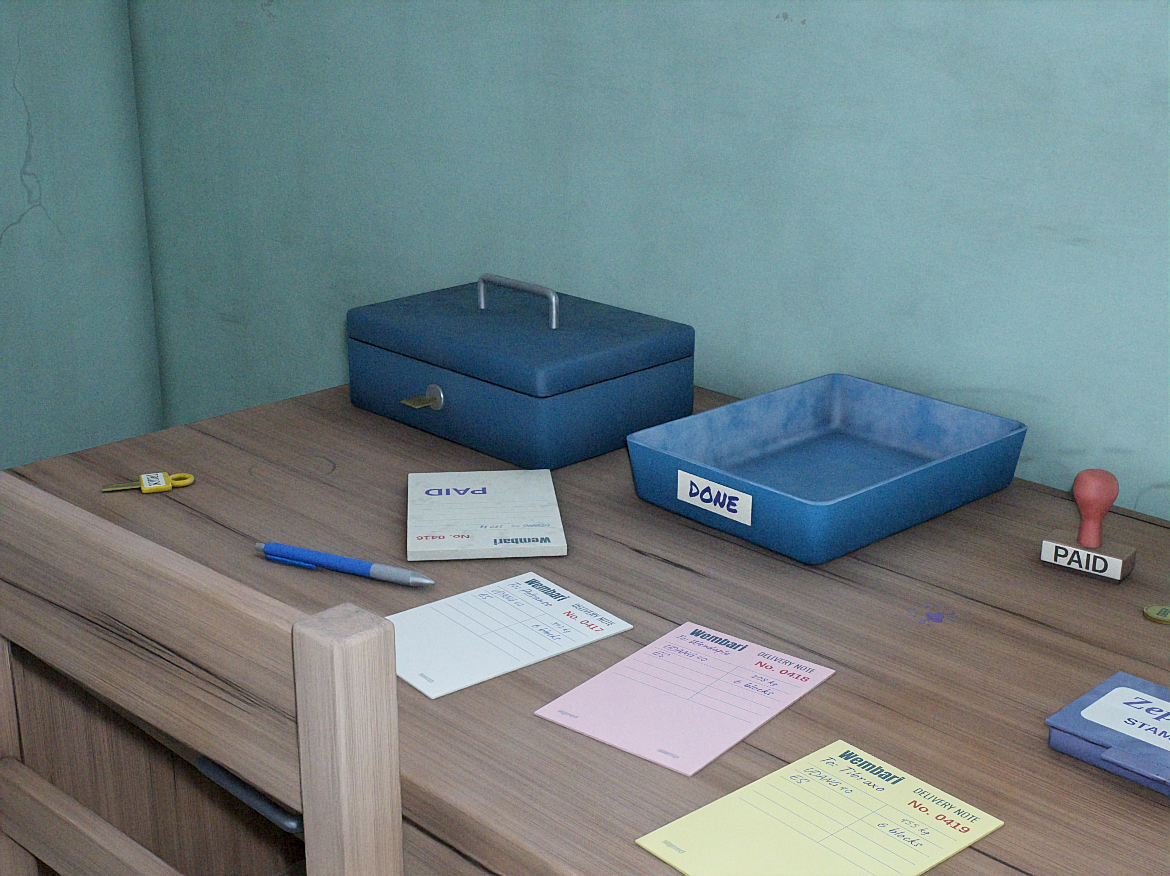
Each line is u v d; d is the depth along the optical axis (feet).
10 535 2.966
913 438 4.203
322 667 2.318
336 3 5.709
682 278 4.812
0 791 3.291
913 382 4.295
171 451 4.225
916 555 3.592
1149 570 3.520
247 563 3.531
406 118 5.576
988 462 3.861
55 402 6.931
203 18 6.341
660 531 3.718
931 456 4.159
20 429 6.845
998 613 3.308
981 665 3.086
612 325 4.359
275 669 2.457
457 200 5.480
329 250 6.088
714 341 4.778
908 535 3.703
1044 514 3.831
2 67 6.417
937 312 4.189
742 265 4.631
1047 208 3.893
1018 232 3.965
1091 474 3.431
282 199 6.235
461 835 2.617
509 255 5.352
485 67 5.224
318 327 6.260
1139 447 3.864
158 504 3.864
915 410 4.190
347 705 2.321
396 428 4.413
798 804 2.606
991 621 3.271
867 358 4.386
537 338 4.230
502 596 3.362
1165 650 3.151
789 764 2.725
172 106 6.657
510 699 2.948
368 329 4.449
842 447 4.242
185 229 6.808
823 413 4.351
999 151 3.951
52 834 3.168
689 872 2.425
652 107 4.741
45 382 6.875
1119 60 3.677
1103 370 3.886
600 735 2.814
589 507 3.860
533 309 4.519
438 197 5.549
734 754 2.765
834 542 3.515
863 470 4.076
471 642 3.157
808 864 2.446
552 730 2.841
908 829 2.538
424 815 2.683
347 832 2.387
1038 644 3.173
